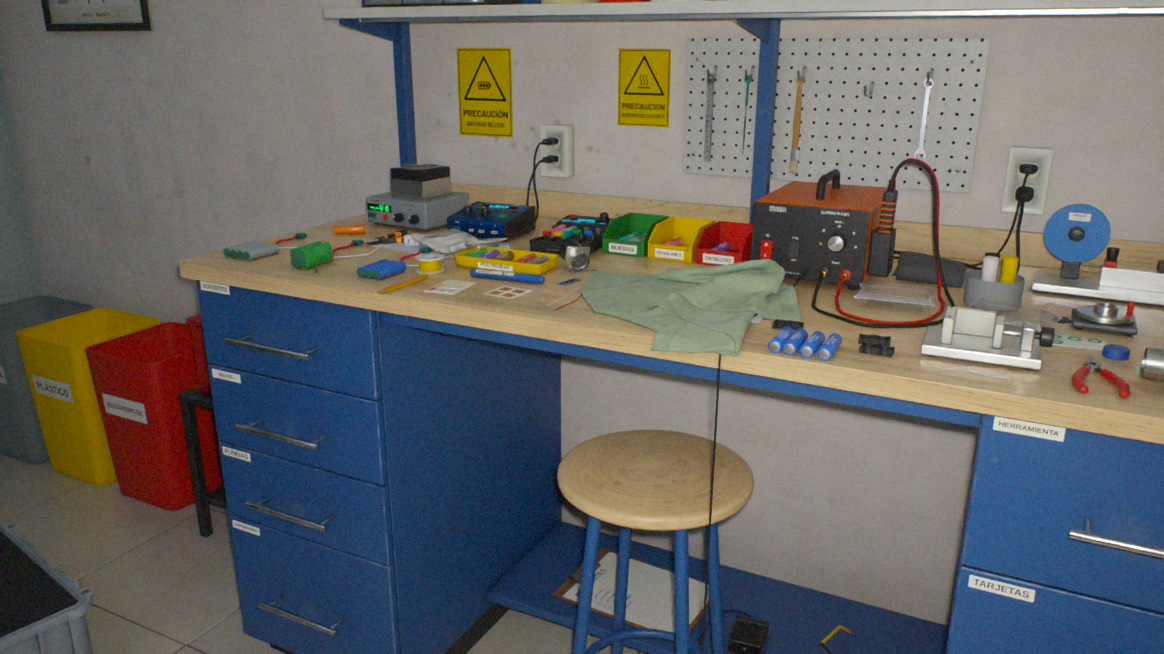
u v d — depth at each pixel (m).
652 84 1.877
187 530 2.464
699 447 1.538
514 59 2.013
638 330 1.255
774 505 2.019
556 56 1.963
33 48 2.778
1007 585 1.121
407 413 1.628
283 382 1.643
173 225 2.703
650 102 1.890
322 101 2.303
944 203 1.677
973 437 1.772
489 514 1.950
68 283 3.033
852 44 1.655
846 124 1.699
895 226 1.693
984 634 1.153
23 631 1.791
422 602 1.763
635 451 1.524
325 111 2.307
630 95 1.906
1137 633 1.065
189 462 2.367
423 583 1.756
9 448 2.875
